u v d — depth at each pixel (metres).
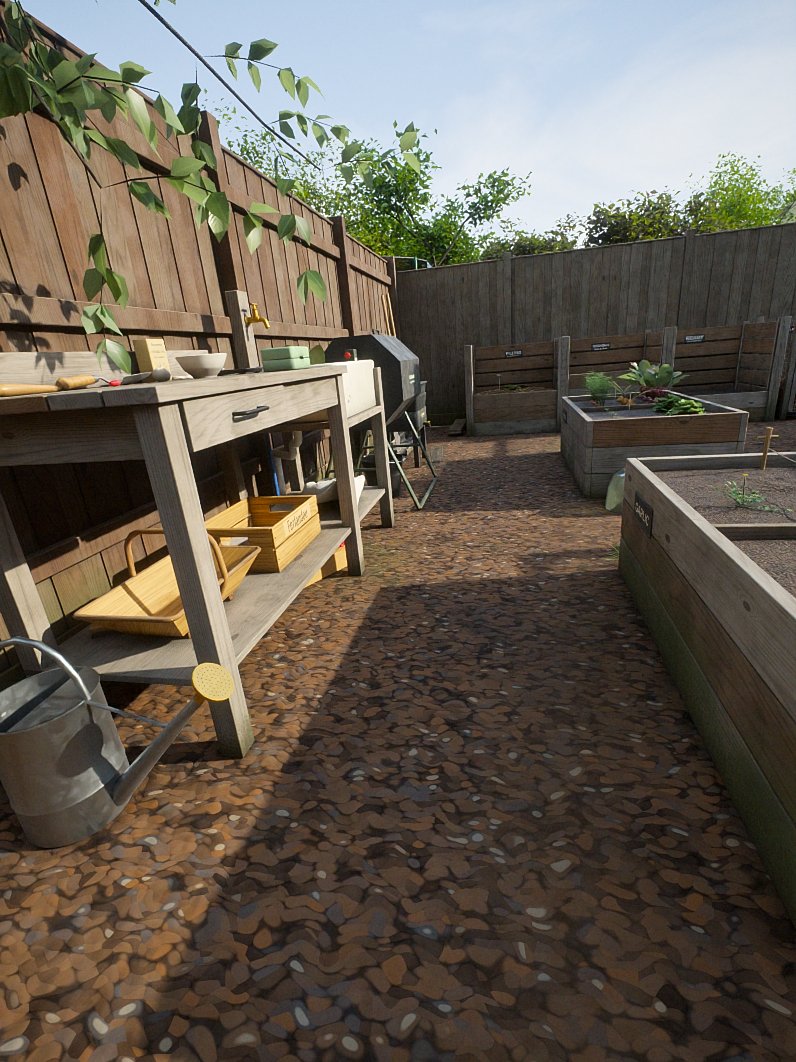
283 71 1.201
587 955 0.752
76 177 1.612
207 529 1.671
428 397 6.211
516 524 2.595
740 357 5.293
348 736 1.233
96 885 0.922
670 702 1.252
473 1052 0.659
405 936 0.798
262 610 1.425
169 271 2.051
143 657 1.238
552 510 2.763
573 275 5.438
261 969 0.771
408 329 5.977
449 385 6.104
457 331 5.876
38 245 1.480
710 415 2.627
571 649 1.503
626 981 0.718
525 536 2.422
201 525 1.034
